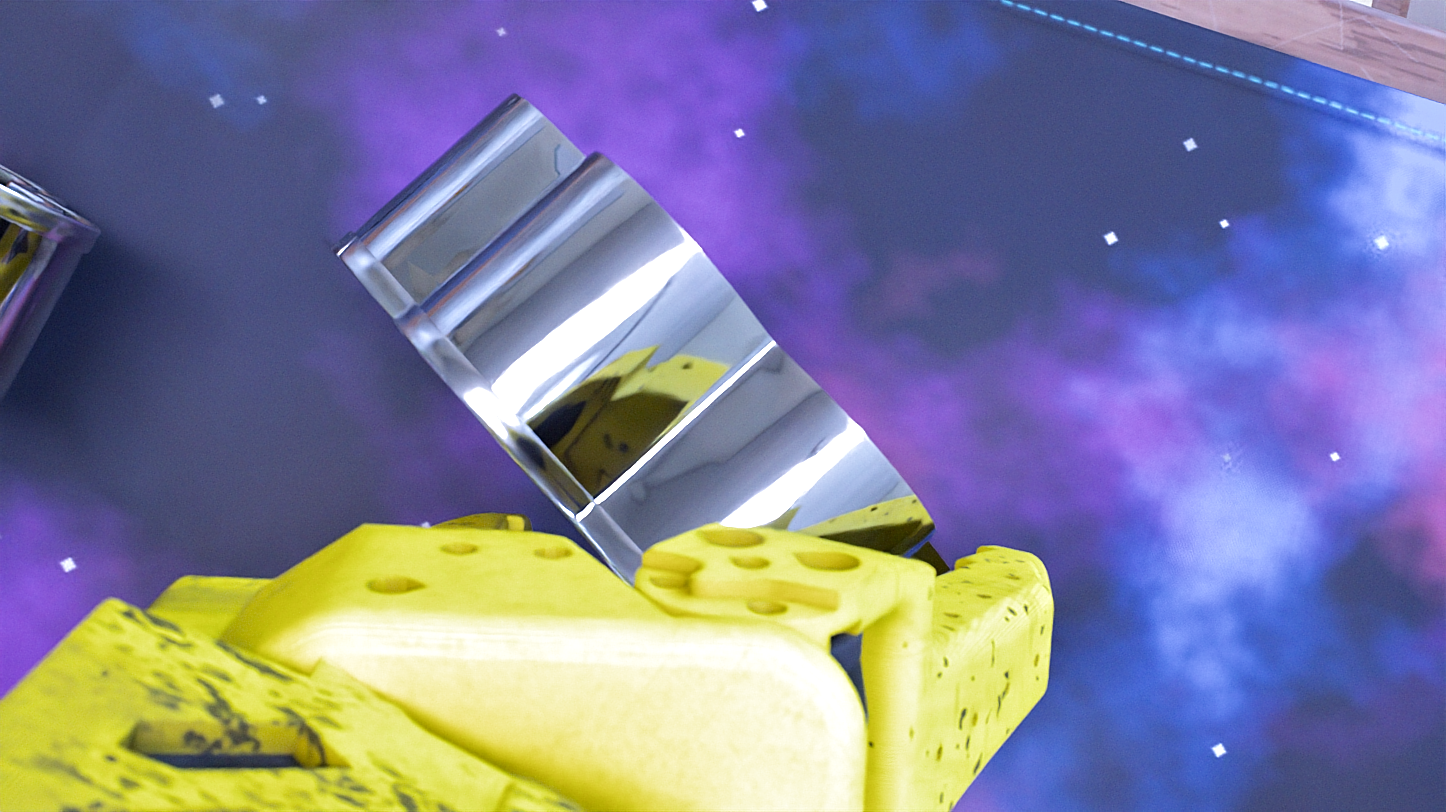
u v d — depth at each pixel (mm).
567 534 288
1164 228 299
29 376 279
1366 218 302
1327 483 301
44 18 281
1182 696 298
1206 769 298
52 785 112
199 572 282
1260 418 300
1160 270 298
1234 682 298
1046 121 297
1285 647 299
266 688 135
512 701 145
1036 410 296
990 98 296
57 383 280
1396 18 306
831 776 146
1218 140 300
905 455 293
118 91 282
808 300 292
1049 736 295
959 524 294
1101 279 297
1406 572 302
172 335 282
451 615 146
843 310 293
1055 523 296
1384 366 302
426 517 285
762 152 292
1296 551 300
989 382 295
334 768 128
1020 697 206
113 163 281
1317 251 301
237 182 283
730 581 157
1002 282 296
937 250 295
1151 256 298
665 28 291
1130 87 298
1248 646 299
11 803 109
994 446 295
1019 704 206
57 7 281
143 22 282
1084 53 298
